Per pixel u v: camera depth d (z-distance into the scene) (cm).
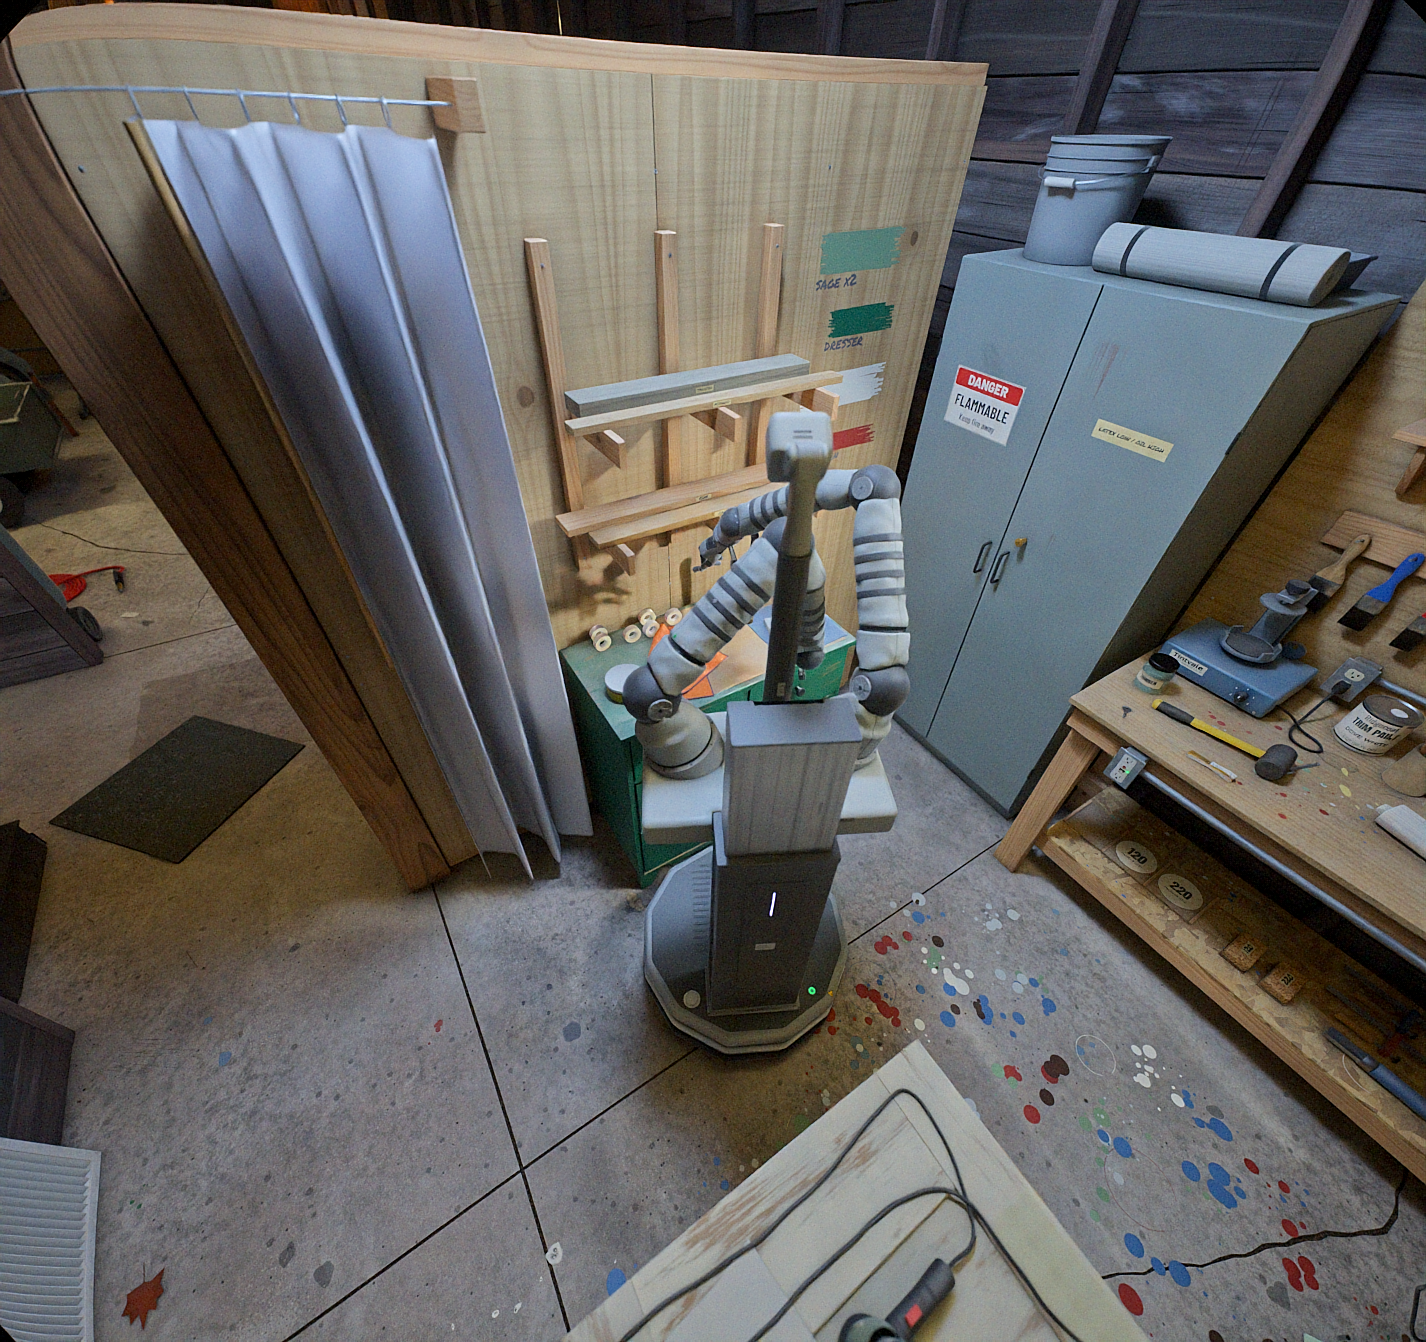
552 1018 193.9
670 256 139.3
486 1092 179.3
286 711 286.9
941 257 184.2
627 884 227.7
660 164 131.4
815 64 137.6
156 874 226.7
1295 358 133.4
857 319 181.2
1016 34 198.9
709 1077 183.2
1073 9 185.3
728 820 110.4
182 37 92.1
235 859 231.4
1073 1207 164.9
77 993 197.7
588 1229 158.7
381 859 232.6
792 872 121.5
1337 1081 166.4
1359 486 161.2
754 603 116.3
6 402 416.6
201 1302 149.4
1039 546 193.4
